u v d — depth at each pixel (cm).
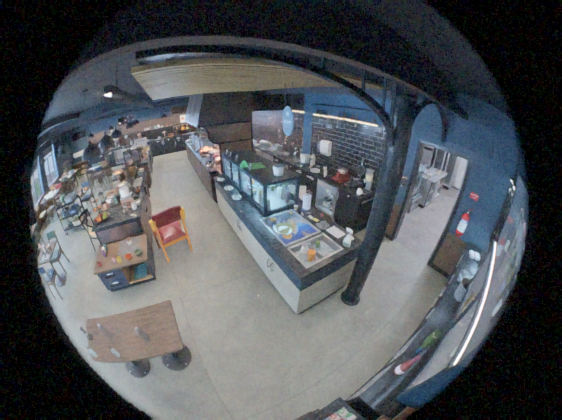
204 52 59.3
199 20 26.4
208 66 89.3
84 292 219.7
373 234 199.5
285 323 234.9
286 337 216.8
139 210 303.7
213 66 90.8
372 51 50.7
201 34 28.3
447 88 164.3
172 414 101.0
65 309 162.8
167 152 995.8
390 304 249.1
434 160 647.6
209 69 98.4
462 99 188.5
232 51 64.4
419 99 255.7
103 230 257.1
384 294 266.8
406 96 129.5
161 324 150.6
